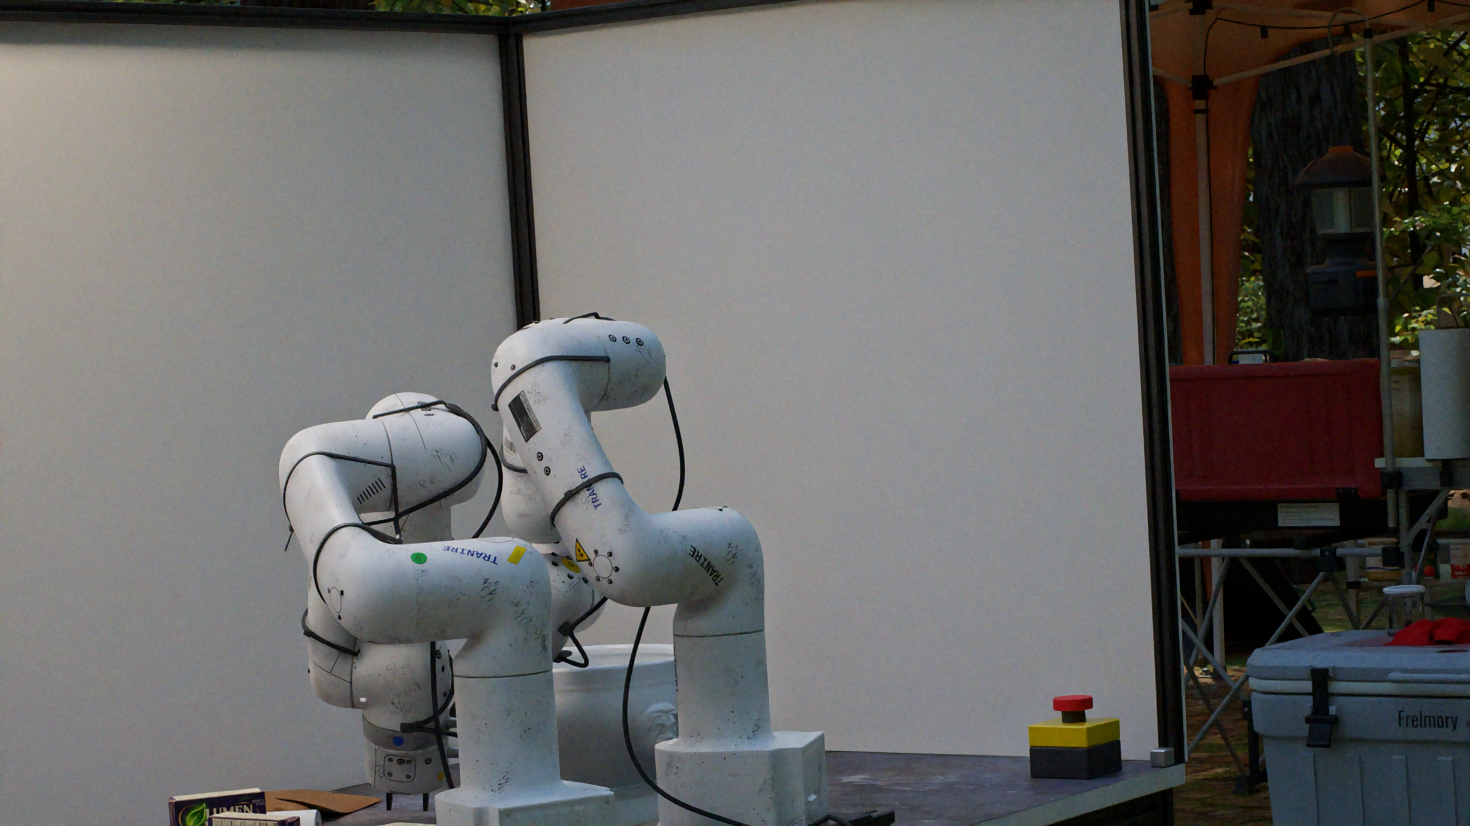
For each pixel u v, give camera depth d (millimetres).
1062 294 3606
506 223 3987
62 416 3443
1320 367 7583
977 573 3710
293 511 2898
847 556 3804
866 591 3795
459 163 3919
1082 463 3618
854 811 3392
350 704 3146
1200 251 10454
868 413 3765
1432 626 6951
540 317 4009
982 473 3691
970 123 3643
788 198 3789
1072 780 3511
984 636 3715
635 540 2975
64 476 3447
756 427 3852
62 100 3431
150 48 3527
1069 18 3558
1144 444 3550
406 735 3148
